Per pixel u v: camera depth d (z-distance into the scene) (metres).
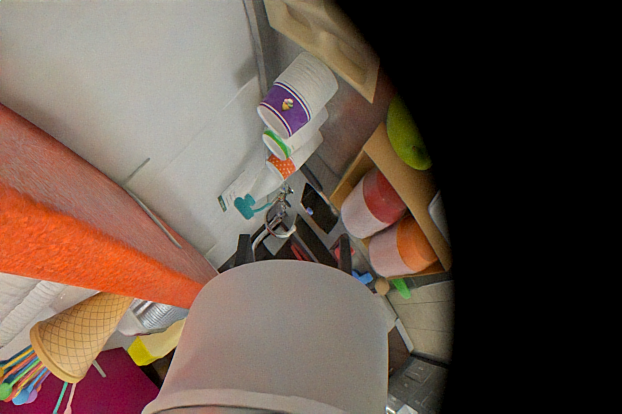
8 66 0.341
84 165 0.447
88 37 0.350
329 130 0.534
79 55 0.368
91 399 1.307
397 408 2.060
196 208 0.944
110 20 0.340
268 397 0.063
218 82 0.527
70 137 0.481
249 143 0.796
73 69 0.383
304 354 0.075
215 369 0.089
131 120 0.512
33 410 1.081
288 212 1.343
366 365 0.067
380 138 0.339
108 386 1.467
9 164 0.188
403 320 2.465
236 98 0.596
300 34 0.345
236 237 1.503
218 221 1.155
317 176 0.776
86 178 0.363
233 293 0.101
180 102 0.529
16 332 0.941
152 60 0.422
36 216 0.177
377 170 0.380
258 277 0.097
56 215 0.187
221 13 0.384
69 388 1.281
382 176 0.374
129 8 0.333
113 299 0.535
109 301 0.537
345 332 0.073
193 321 0.111
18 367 0.605
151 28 0.371
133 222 0.379
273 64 0.509
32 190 0.181
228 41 0.444
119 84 0.437
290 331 0.080
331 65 0.328
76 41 0.349
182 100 0.527
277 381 0.075
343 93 0.387
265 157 0.919
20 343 1.021
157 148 0.610
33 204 0.172
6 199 0.158
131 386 1.596
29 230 0.183
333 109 0.459
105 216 0.276
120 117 0.495
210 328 0.100
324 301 0.080
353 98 0.369
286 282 0.089
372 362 0.067
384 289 0.704
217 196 0.963
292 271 0.090
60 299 0.924
